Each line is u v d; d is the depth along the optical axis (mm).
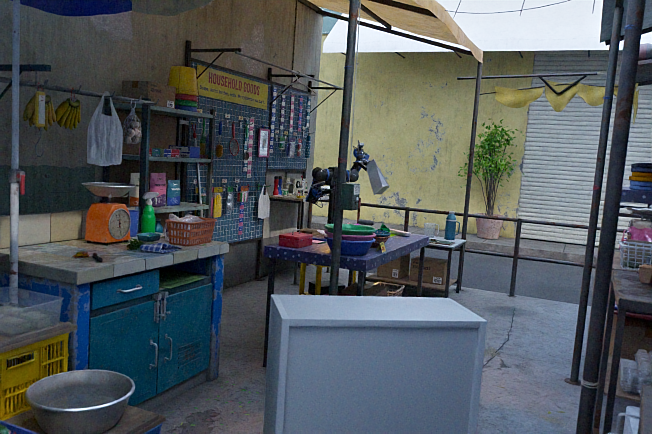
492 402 3346
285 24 6119
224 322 4536
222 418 2919
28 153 3496
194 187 4929
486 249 9323
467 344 2183
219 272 3326
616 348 2084
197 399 3119
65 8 3075
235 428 2823
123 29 4077
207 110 4978
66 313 2406
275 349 2152
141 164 3888
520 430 3012
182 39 4656
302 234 3670
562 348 4462
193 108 4399
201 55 4898
